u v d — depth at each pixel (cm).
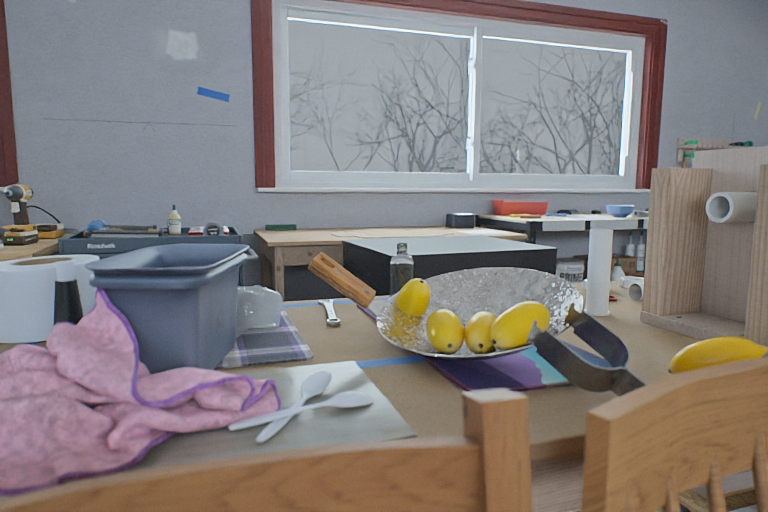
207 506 33.1
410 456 36.0
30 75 235.4
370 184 296.7
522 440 36.6
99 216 251.0
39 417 44.0
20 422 44.1
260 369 66.3
